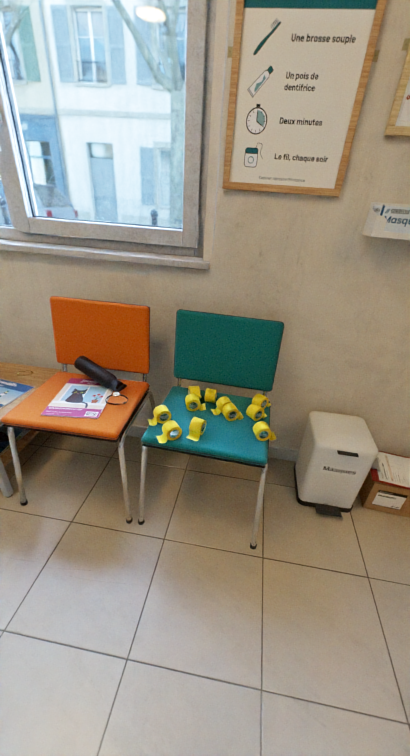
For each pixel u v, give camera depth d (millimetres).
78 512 1350
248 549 1255
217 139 1053
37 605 1037
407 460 1503
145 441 1087
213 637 992
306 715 853
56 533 1260
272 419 1603
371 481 1418
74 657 927
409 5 842
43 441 1718
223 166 1088
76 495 1425
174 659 938
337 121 977
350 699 887
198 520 1354
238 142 1042
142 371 1390
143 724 818
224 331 1263
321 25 879
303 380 1462
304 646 988
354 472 1308
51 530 1270
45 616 1012
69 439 1745
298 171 1056
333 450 1264
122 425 1147
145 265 1304
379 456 1515
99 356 1388
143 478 1203
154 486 1498
